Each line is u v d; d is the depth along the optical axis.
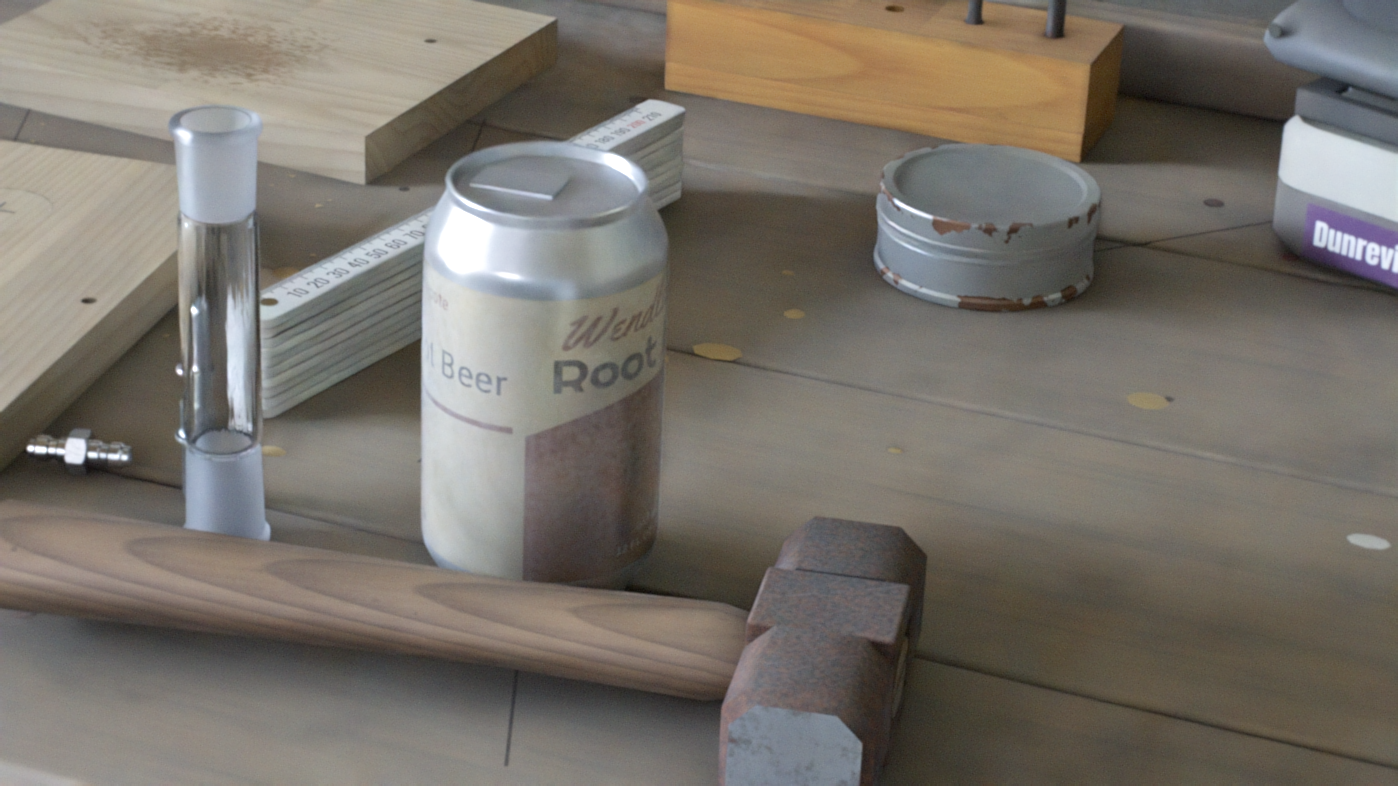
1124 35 1.296
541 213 0.869
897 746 0.861
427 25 1.294
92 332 1.030
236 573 0.871
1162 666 0.904
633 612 0.858
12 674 0.876
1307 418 1.049
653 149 1.169
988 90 1.242
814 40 1.260
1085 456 1.018
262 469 0.988
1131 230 1.183
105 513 0.959
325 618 0.865
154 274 1.072
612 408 0.883
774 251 1.153
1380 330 1.113
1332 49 1.131
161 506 0.965
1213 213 1.201
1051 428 1.036
